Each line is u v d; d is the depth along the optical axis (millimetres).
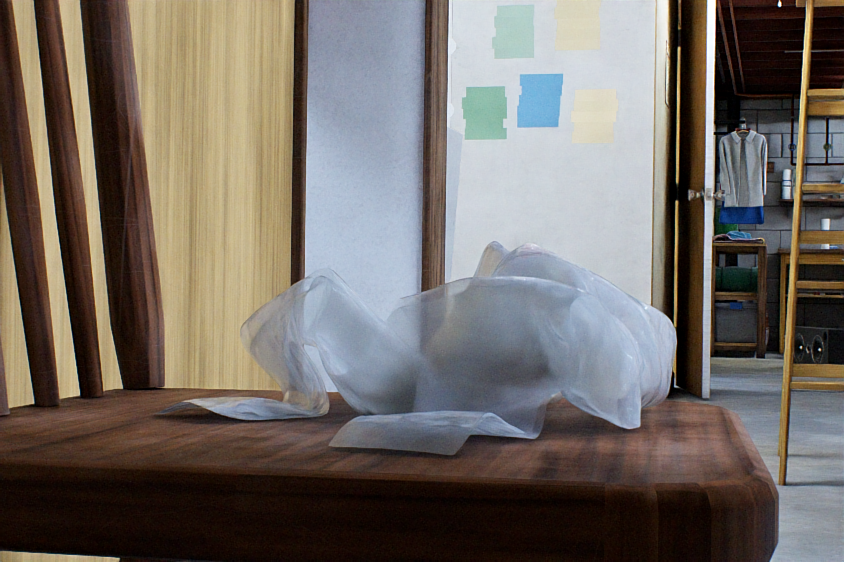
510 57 6210
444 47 2674
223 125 1351
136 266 888
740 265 12126
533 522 494
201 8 1295
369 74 2618
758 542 509
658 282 6430
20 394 994
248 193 1417
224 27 1350
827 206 11963
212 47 1322
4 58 765
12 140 763
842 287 3865
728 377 8359
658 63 6258
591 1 6127
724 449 606
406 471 519
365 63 2620
